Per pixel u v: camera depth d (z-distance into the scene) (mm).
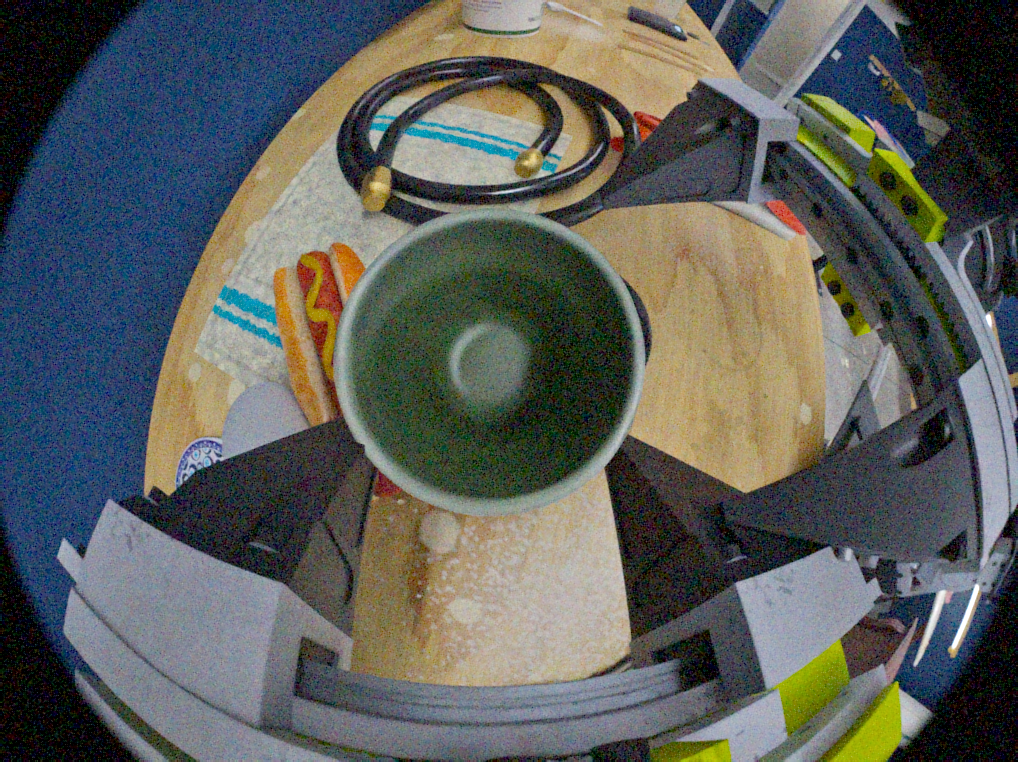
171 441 176
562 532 198
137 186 100
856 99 1123
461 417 119
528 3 239
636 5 408
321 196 221
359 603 176
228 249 210
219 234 211
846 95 1179
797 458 224
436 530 191
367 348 78
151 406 176
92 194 57
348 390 70
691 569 51
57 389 63
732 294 244
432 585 184
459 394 126
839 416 1267
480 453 96
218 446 175
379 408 79
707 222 256
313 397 149
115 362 127
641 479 75
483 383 127
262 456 55
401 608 179
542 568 192
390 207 208
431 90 260
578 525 200
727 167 87
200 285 201
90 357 98
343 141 216
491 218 71
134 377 152
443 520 193
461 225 72
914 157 930
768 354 238
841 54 783
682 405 221
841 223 60
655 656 52
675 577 55
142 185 105
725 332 236
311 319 153
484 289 106
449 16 310
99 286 96
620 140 232
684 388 223
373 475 80
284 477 51
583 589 192
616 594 193
